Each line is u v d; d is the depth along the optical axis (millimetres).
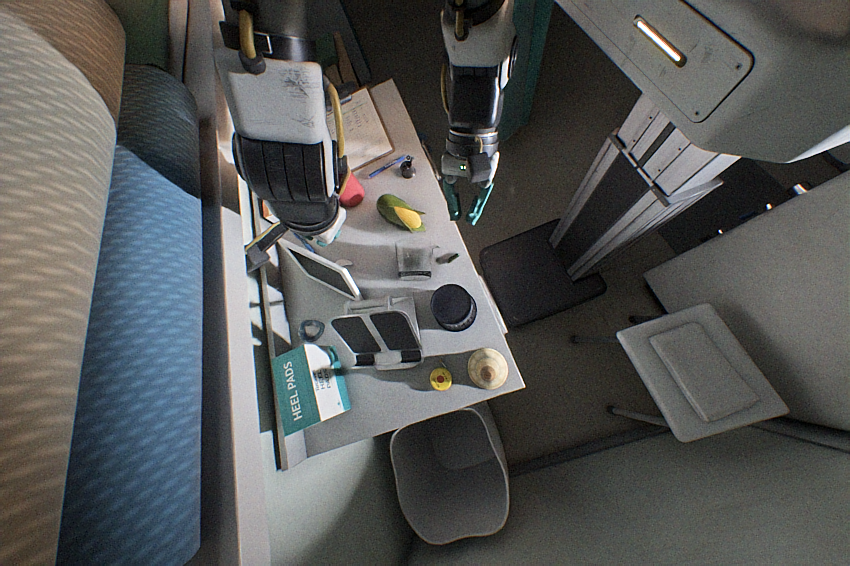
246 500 166
